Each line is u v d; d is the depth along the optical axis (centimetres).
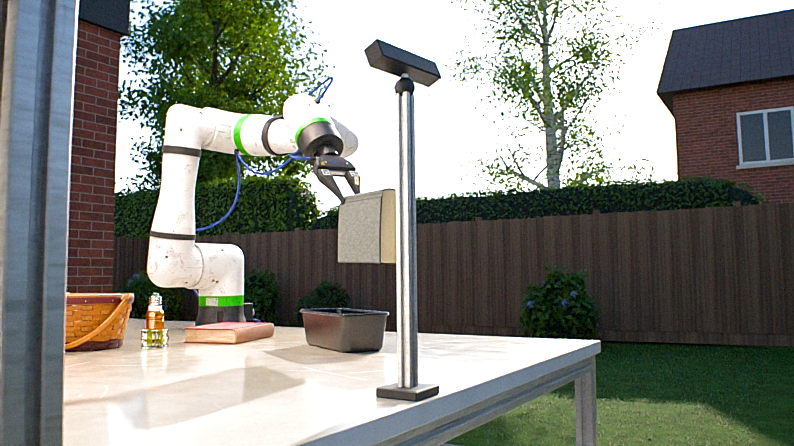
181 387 88.7
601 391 528.0
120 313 136.3
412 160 84.3
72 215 510.3
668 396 499.6
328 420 68.2
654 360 706.8
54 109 40.4
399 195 83.5
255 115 189.4
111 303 133.8
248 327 151.9
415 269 83.3
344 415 70.6
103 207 534.6
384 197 125.3
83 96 523.5
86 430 63.3
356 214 135.2
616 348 827.0
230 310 192.9
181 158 179.9
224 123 188.2
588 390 141.4
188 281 184.6
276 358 120.2
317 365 110.5
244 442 59.1
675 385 547.4
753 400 474.0
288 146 179.4
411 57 85.2
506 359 115.7
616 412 446.7
